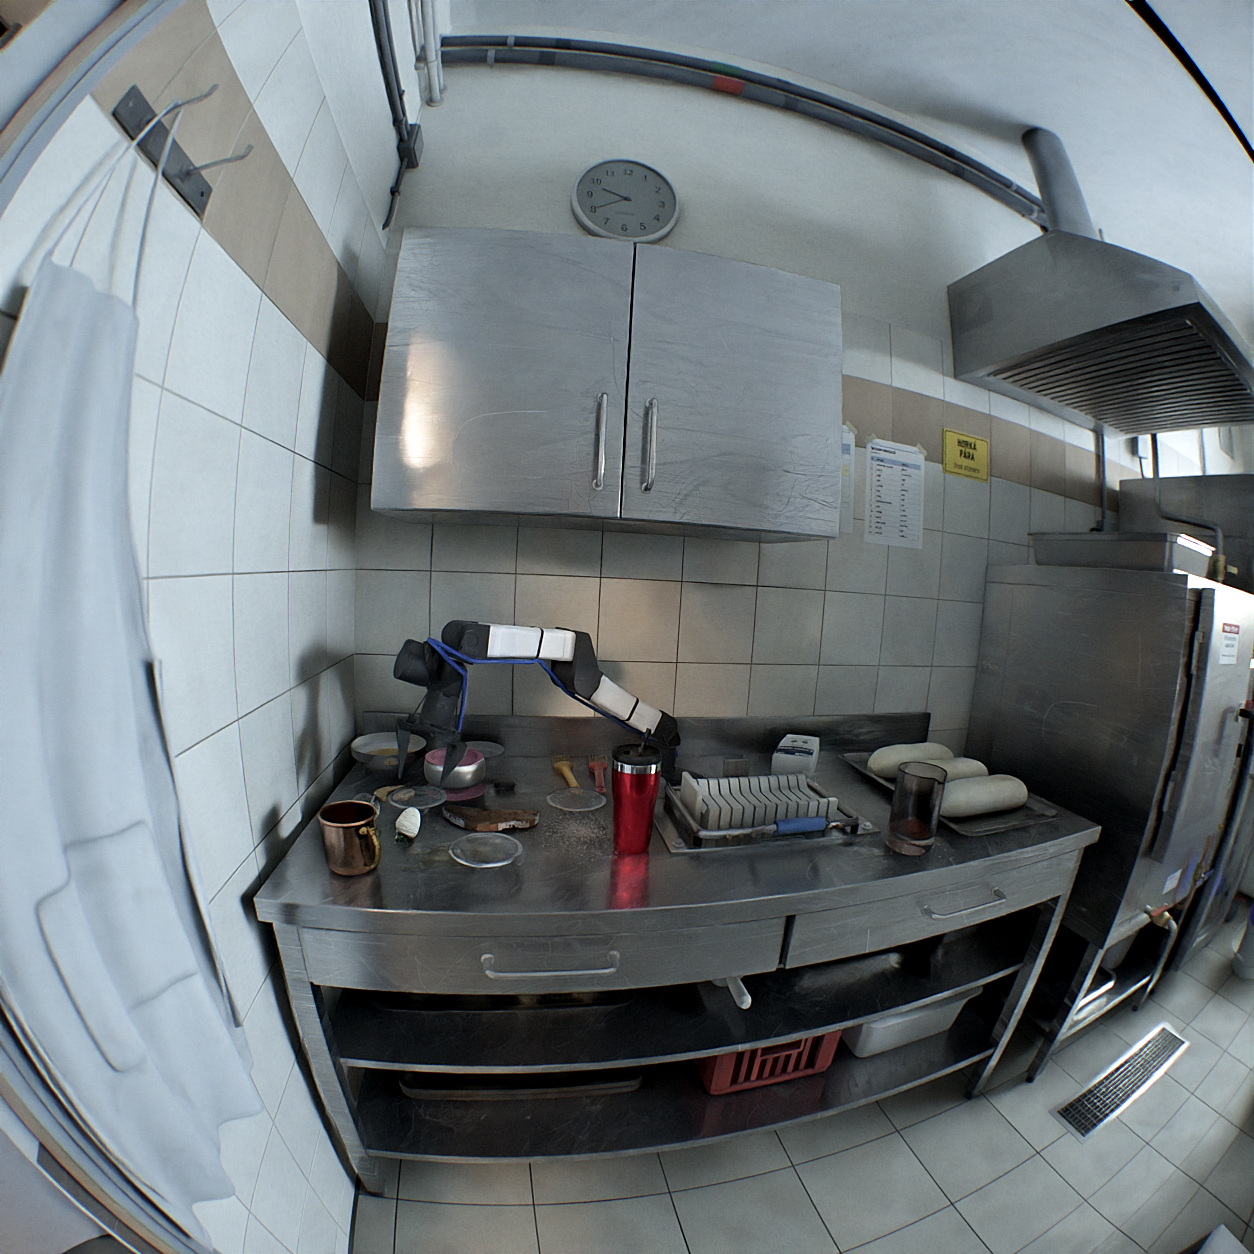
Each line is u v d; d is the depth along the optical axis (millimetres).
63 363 241
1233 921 1333
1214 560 1077
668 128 1234
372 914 674
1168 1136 463
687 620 1418
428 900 715
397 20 673
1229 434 1862
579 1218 811
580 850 905
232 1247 253
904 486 1481
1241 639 857
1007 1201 636
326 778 1068
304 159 602
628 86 1192
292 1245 405
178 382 470
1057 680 1231
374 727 1286
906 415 1459
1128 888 924
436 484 946
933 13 734
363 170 869
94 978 250
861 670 1527
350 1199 727
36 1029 172
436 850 860
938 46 902
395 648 1301
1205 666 828
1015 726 1372
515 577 1332
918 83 1139
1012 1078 1079
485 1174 910
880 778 1273
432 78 992
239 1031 510
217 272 487
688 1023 944
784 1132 1060
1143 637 966
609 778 1249
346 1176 759
